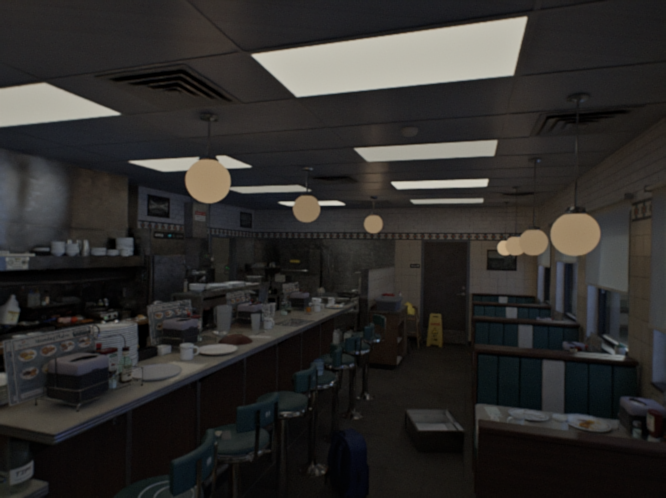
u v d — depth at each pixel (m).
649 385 2.963
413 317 8.760
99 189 5.214
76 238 4.924
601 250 4.034
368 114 2.893
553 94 2.471
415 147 3.770
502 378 3.337
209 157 2.928
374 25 1.758
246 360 3.520
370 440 4.089
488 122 3.014
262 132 3.391
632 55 1.975
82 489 2.036
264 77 2.307
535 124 3.016
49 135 3.599
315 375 2.898
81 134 3.547
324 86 2.420
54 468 1.895
